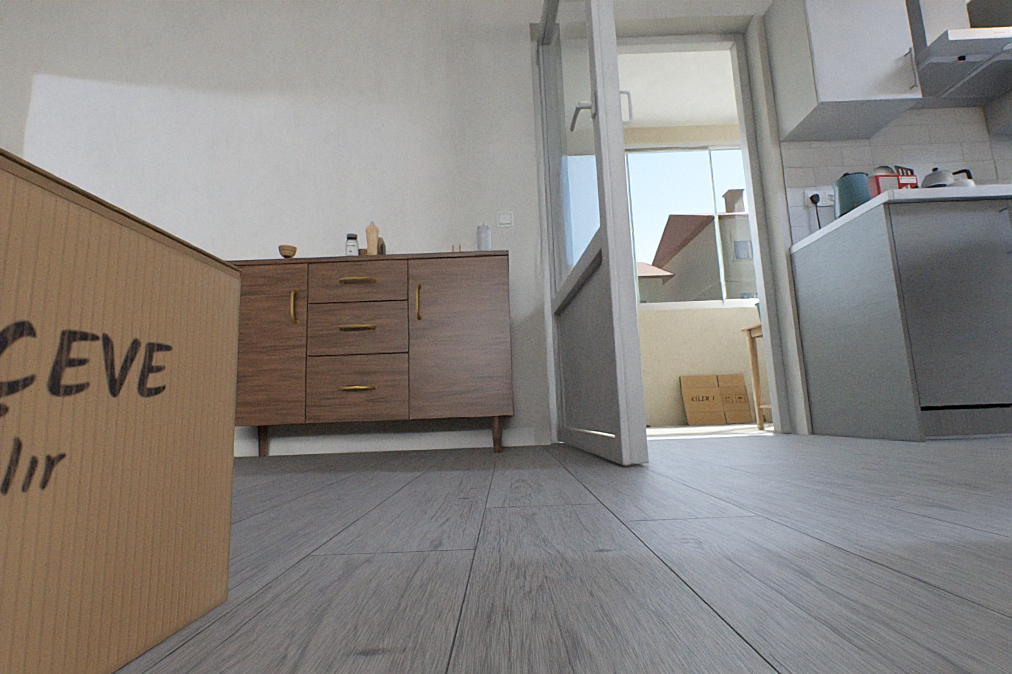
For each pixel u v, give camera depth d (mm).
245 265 1965
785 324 2409
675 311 4081
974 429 1736
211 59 2560
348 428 2280
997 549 488
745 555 500
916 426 1684
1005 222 1781
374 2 2603
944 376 1702
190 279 395
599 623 355
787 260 2385
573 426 2117
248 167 2471
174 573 363
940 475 957
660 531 610
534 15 2586
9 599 248
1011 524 580
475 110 2509
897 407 1763
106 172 2471
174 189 2456
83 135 2502
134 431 331
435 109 2511
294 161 2474
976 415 1743
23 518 256
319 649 331
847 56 2178
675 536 584
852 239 1956
